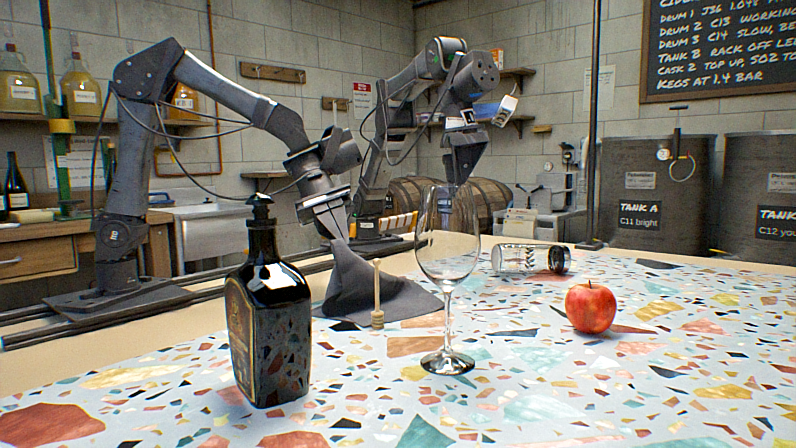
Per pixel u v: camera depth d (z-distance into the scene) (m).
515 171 3.841
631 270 1.066
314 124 3.571
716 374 0.566
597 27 1.231
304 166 0.866
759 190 2.230
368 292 0.838
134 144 0.805
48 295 2.414
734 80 2.817
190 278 1.022
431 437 0.453
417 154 4.486
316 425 0.477
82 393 0.554
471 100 0.859
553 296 0.886
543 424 0.470
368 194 1.241
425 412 0.497
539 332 0.711
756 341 0.660
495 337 0.695
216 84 0.819
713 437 0.443
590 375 0.571
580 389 0.538
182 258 2.352
